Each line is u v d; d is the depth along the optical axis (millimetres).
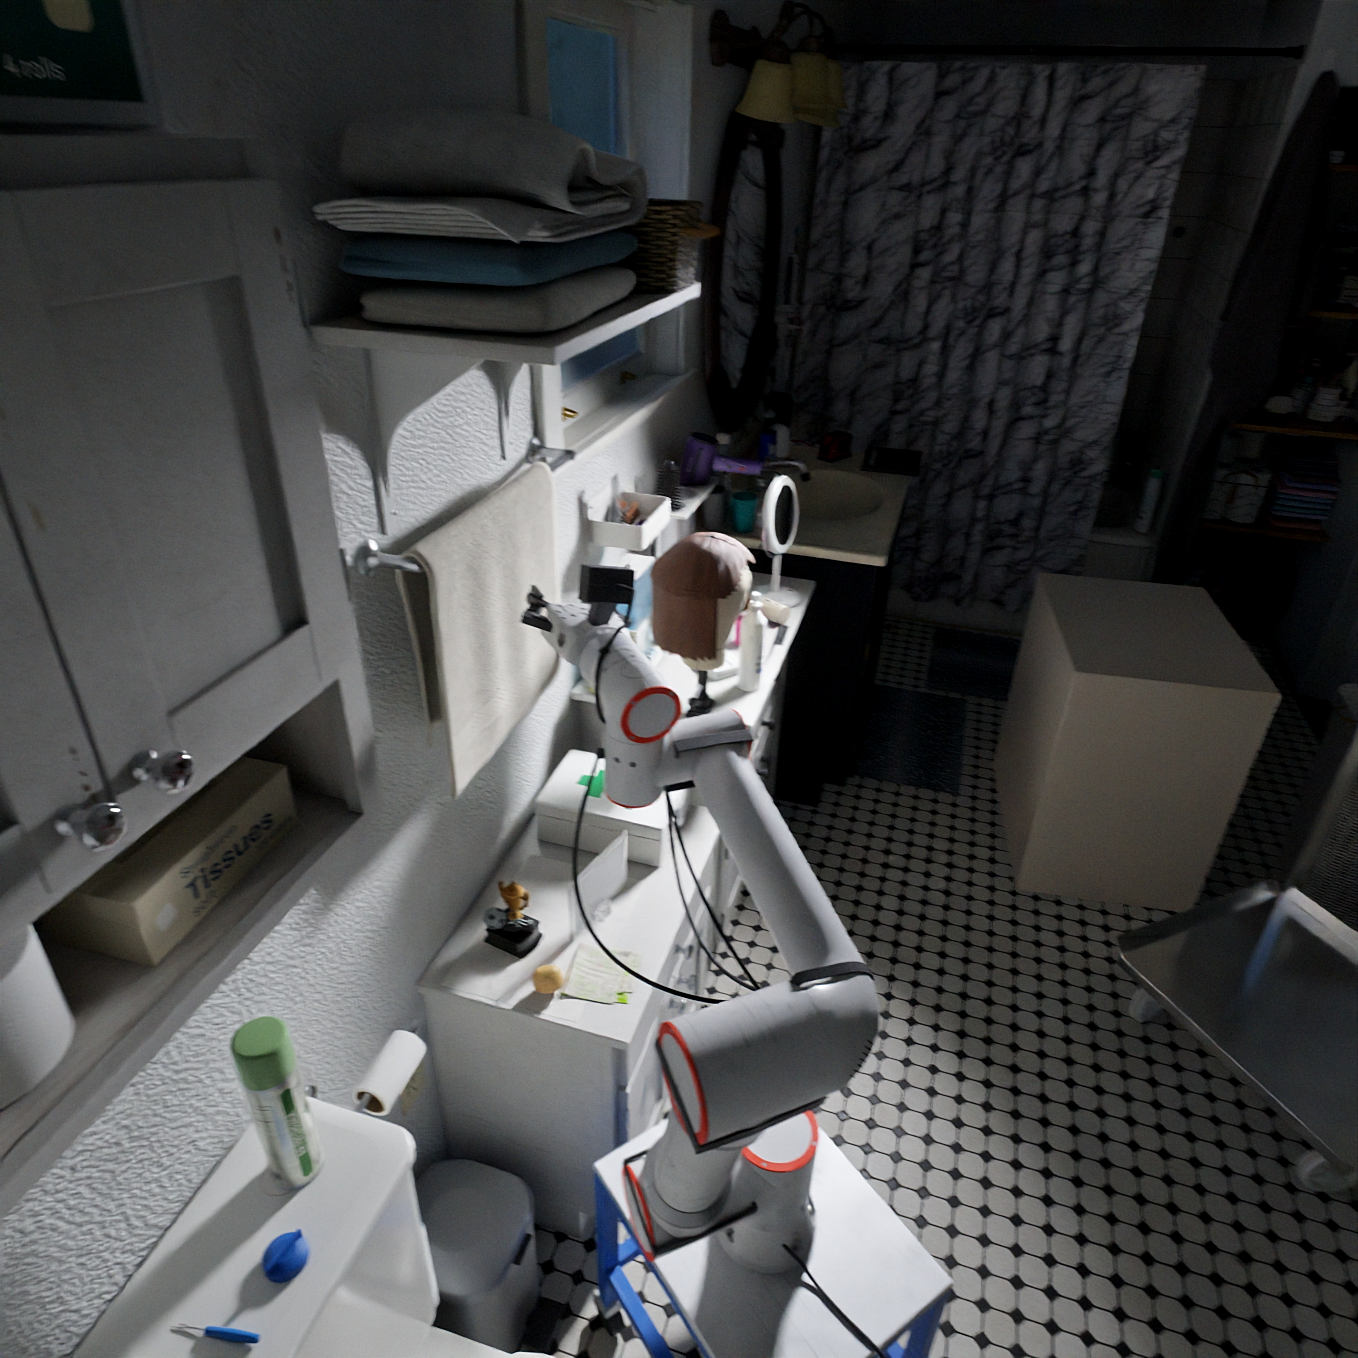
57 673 561
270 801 890
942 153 3223
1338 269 3561
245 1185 1060
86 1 548
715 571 1687
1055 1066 2136
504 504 1356
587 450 1770
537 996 1500
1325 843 2270
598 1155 1622
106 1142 932
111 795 616
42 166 519
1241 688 2233
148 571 623
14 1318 860
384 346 1000
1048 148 3124
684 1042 881
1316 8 2818
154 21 773
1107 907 2587
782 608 2241
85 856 603
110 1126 933
